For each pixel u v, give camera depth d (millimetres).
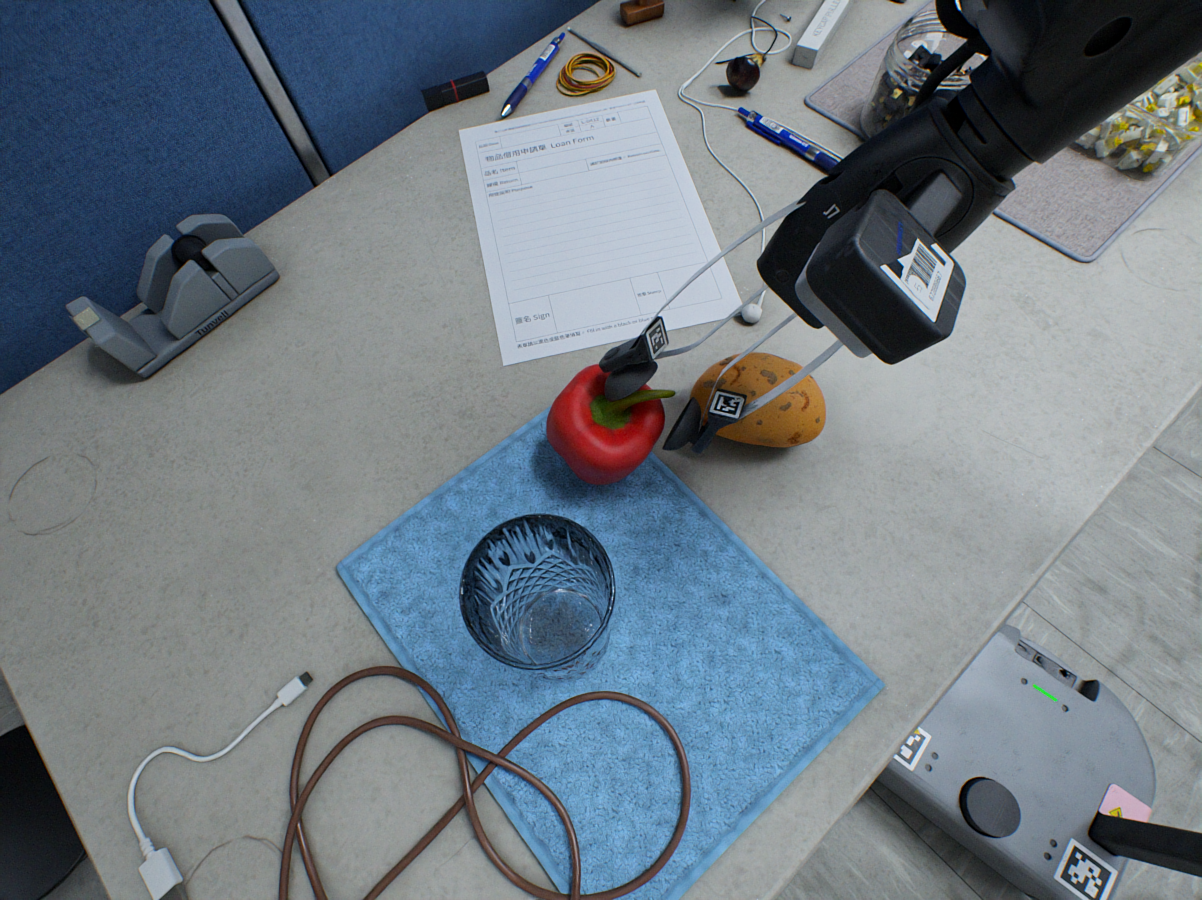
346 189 608
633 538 445
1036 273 514
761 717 394
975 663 935
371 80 607
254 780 403
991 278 515
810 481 457
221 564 463
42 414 528
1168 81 533
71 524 485
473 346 524
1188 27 190
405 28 595
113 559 471
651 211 568
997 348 489
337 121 612
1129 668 1063
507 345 521
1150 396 465
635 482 462
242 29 503
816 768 384
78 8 431
